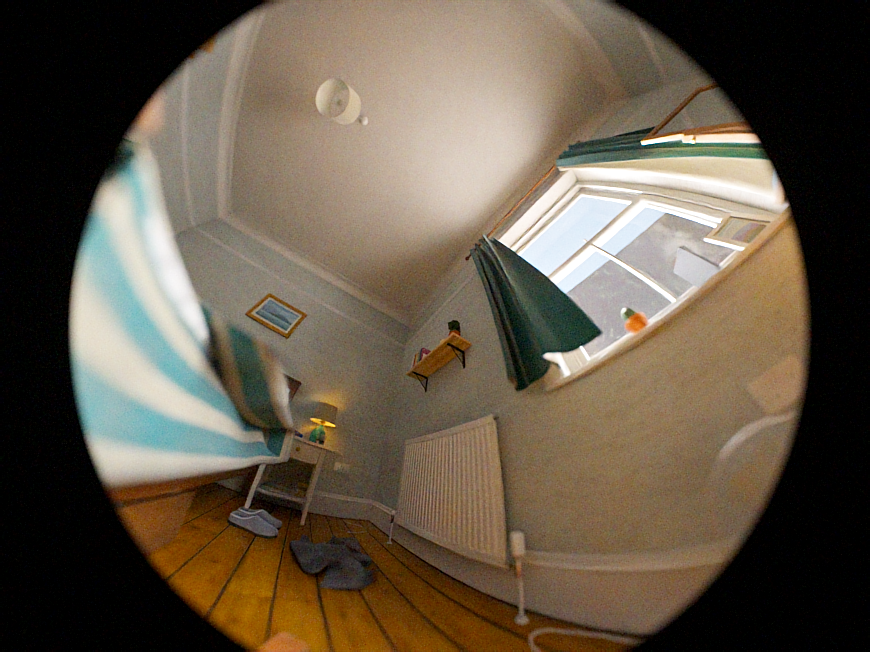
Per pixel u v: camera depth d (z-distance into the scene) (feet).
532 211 4.856
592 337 1.652
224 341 0.806
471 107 3.597
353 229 6.789
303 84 2.555
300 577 0.818
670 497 0.560
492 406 2.806
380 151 4.677
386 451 5.171
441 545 1.661
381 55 2.312
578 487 1.211
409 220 6.581
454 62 2.554
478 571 1.240
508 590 0.896
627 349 1.437
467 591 1.061
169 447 0.310
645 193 1.963
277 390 1.203
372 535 2.630
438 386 4.579
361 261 7.899
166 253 0.301
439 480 2.496
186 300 0.476
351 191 5.652
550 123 3.585
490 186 5.493
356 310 8.423
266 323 4.999
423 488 2.633
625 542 0.611
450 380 4.256
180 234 3.380
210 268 4.134
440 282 8.536
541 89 2.837
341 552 1.338
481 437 2.334
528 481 1.662
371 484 4.454
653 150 1.183
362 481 4.362
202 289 3.685
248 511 1.534
